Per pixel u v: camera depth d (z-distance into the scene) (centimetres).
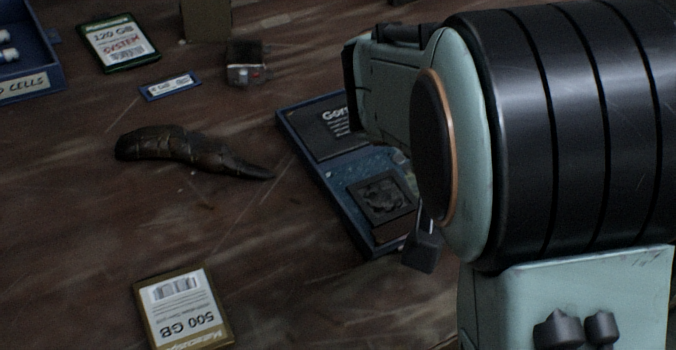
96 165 82.9
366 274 76.9
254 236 78.7
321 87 94.7
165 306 71.5
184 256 76.3
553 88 17.0
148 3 102.0
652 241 19.4
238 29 100.5
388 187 82.9
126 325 70.8
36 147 83.7
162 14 100.8
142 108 89.2
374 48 34.5
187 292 72.7
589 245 18.9
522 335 18.9
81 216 78.3
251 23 101.6
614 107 17.2
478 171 17.2
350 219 78.6
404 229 78.7
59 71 87.7
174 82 92.1
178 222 79.0
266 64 96.5
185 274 74.0
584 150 17.1
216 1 93.6
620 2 19.1
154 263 75.4
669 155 17.5
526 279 18.4
